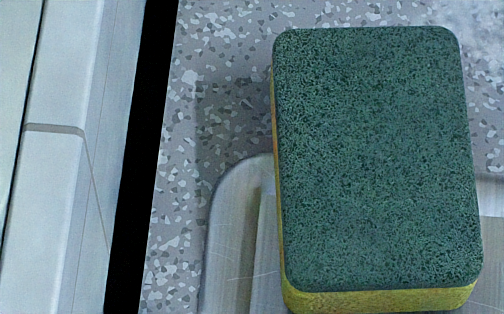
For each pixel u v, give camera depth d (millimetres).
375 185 445
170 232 475
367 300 449
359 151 448
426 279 435
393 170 446
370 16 506
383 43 462
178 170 483
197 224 477
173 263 472
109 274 628
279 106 453
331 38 462
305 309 455
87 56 385
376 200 443
